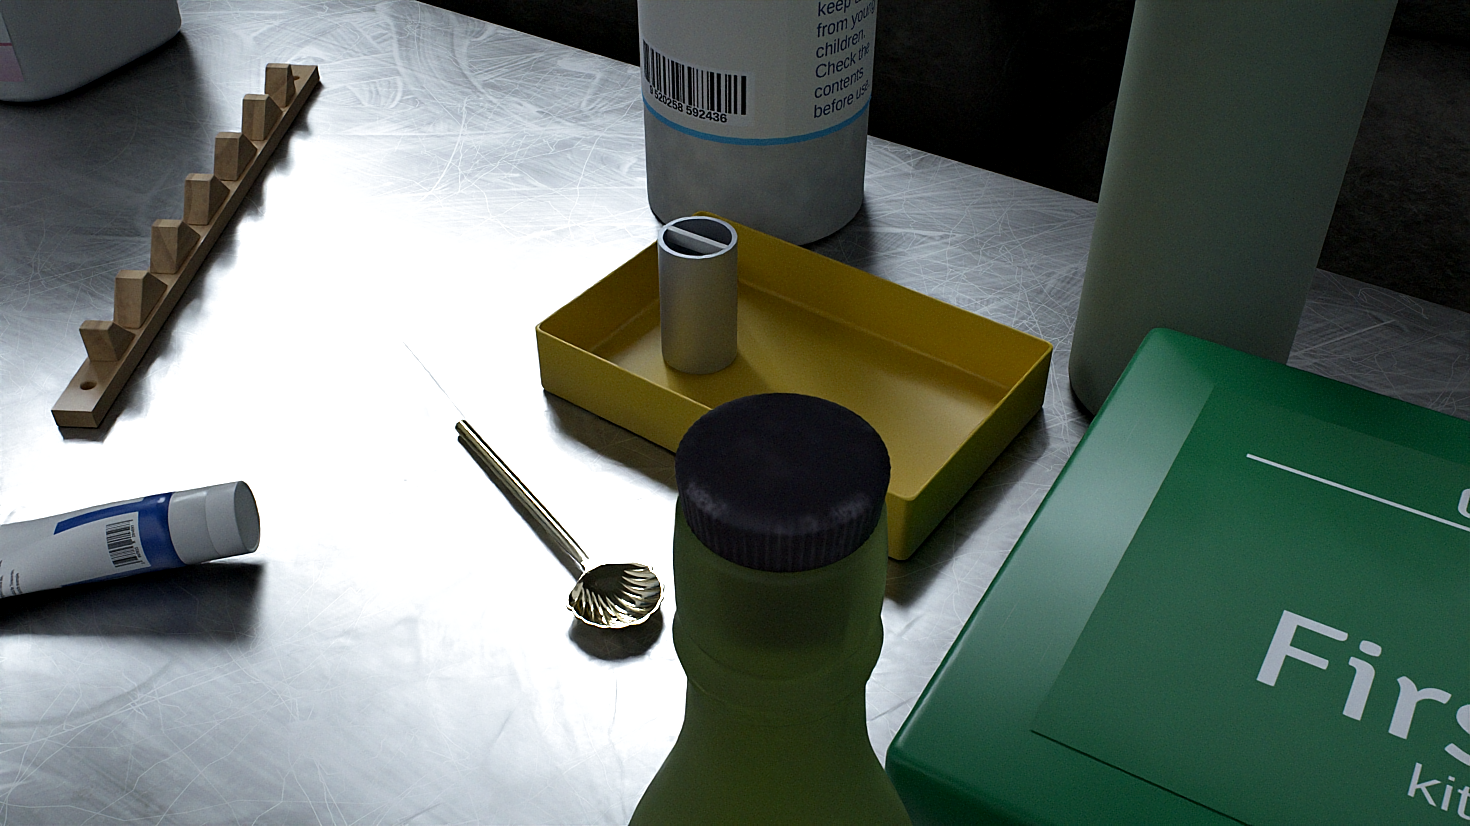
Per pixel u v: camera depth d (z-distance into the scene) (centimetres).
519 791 42.0
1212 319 49.9
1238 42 43.8
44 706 44.4
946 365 57.9
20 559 47.3
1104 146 104.1
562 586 48.5
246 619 47.3
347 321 60.5
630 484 52.5
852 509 19.0
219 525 47.2
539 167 70.7
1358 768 32.4
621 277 58.6
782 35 58.1
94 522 47.3
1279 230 47.7
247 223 66.5
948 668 34.7
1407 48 87.8
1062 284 62.8
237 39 82.1
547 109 75.5
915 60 103.5
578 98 76.5
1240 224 47.4
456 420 55.3
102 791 42.0
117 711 44.3
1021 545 38.0
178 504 47.5
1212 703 33.8
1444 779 32.2
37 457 53.6
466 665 45.7
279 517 51.1
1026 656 35.0
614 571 48.2
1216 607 36.2
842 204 65.2
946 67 102.6
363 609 47.6
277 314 60.8
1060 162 107.5
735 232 55.2
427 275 63.2
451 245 65.1
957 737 33.1
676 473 19.6
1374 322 60.6
